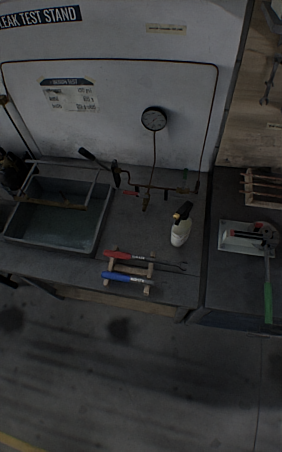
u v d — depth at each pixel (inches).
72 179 46.29
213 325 56.55
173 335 63.32
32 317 67.29
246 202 40.76
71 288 64.13
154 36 27.95
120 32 28.17
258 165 43.75
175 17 25.58
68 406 55.60
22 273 39.24
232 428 51.30
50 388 57.82
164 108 36.99
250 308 32.84
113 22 27.20
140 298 36.54
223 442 49.82
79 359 61.31
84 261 39.80
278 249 36.95
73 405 55.71
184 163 46.73
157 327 64.56
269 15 19.67
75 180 46.27
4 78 36.56
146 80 33.45
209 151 42.86
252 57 27.97
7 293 71.12
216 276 35.43
